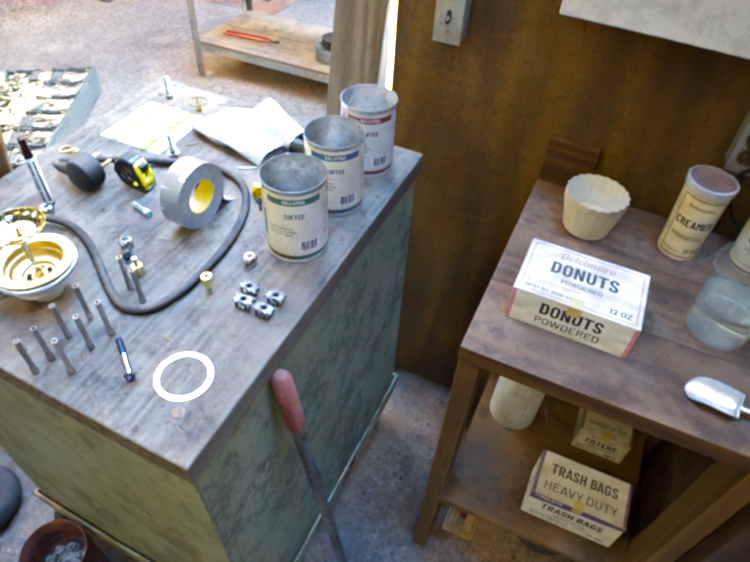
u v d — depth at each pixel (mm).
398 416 1849
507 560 1547
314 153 914
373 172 1072
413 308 1736
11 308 821
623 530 1197
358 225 983
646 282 916
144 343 789
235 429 776
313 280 887
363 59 1417
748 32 784
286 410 851
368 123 995
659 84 1023
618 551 1264
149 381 746
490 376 1588
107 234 941
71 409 719
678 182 1126
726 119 1009
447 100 1234
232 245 935
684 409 832
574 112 1128
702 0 784
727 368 888
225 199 997
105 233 942
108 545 1524
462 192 1377
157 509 917
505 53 1111
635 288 905
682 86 1007
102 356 770
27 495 1605
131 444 699
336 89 1489
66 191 1016
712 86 984
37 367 743
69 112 2781
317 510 1394
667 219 1147
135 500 949
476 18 1091
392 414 1854
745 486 852
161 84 1302
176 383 746
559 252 956
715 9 784
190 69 3455
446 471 1223
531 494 1261
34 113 2787
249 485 899
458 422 1078
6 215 775
